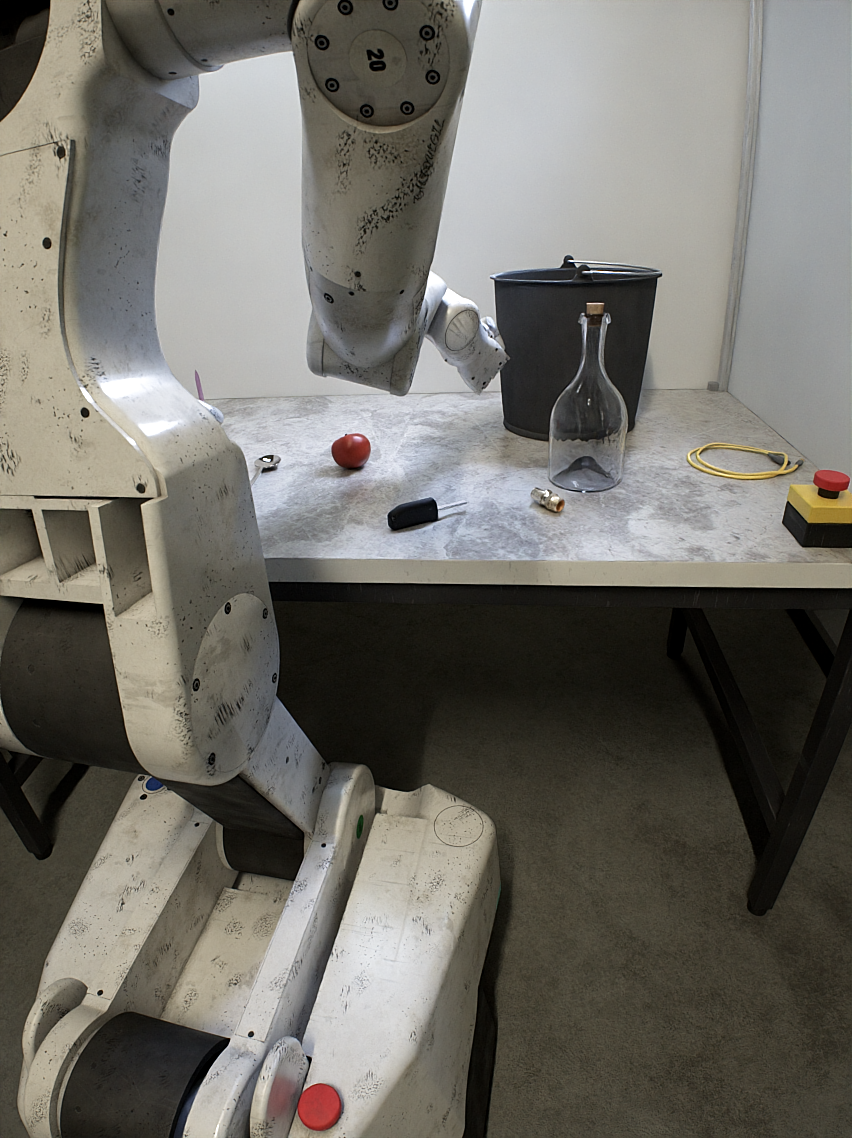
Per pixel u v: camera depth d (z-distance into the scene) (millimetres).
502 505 868
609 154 1174
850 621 760
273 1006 556
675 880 1113
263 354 1443
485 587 763
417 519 820
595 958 996
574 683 1615
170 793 875
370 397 1439
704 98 1103
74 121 299
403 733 1487
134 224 369
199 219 1309
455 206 1252
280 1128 490
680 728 1454
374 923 696
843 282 837
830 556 700
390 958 659
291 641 1839
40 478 380
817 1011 876
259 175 1256
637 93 1114
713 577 713
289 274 1350
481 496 899
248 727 488
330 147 337
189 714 404
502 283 1029
